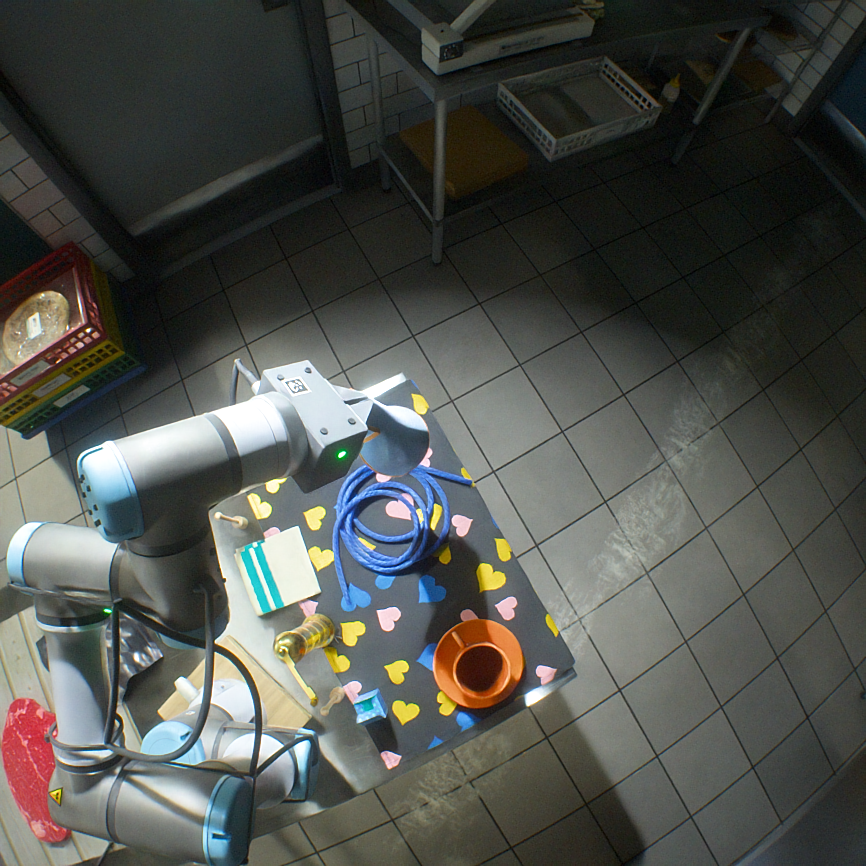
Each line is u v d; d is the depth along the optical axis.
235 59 1.356
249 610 0.746
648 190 2.133
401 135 1.791
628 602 1.575
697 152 2.233
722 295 1.955
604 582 1.599
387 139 1.832
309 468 0.368
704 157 2.223
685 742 1.410
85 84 1.145
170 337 1.896
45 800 0.605
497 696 0.689
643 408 1.794
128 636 0.717
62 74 1.077
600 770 1.394
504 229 2.045
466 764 1.413
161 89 1.307
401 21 1.221
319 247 2.019
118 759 0.314
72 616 0.302
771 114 2.287
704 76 1.980
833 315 1.935
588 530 1.656
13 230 1.413
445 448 0.827
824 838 1.060
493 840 1.323
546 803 1.362
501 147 1.744
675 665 1.500
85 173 1.399
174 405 1.804
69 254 1.521
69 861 0.585
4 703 0.672
